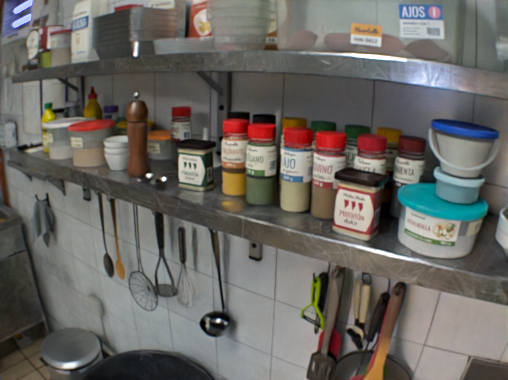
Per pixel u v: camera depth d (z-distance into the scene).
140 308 1.374
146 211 1.199
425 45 0.479
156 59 0.688
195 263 1.137
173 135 0.916
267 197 0.677
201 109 0.982
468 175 0.488
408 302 0.812
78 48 0.873
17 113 1.612
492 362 0.718
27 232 1.853
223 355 1.190
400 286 0.728
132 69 0.729
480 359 0.738
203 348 1.235
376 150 0.584
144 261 1.275
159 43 0.725
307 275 0.938
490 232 0.577
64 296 1.772
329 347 0.895
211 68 0.628
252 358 1.122
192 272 1.156
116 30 0.751
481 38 0.596
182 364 1.239
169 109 1.041
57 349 1.367
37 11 1.166
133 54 0.760
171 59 0.669
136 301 1.256
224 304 1.092
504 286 0.431
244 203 0.688
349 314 0.902
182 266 1.082
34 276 1.973
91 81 1.207
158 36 0.769
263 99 0.880
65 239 1.579
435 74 0.449
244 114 0.804
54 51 0.921
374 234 0.564
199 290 1.161
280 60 0.560
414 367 0.838
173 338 1.313
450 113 0.671
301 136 0.611
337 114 0.797
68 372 1.315
